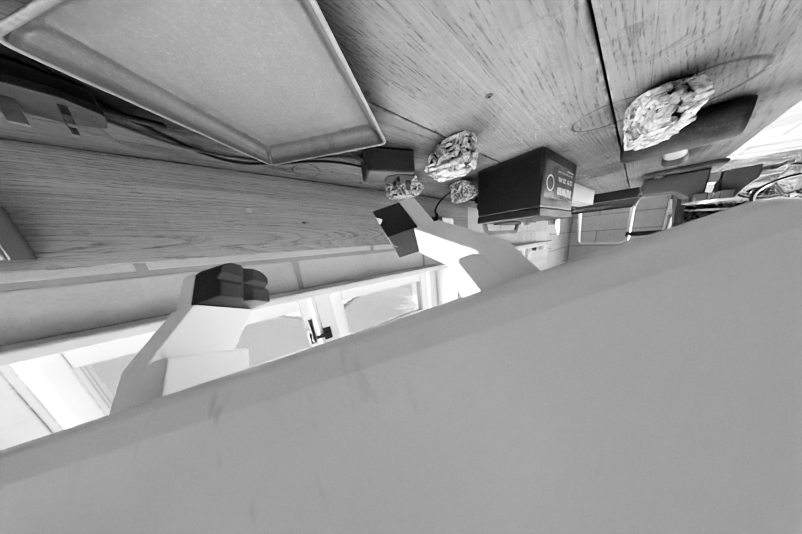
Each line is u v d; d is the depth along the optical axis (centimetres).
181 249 29.9
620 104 22.3
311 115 19.6
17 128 19.4
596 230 209.1
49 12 10.2
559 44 14.7
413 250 6.5
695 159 44.0
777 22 14.2
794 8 13.3
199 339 5.5
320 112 19.2
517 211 37.2
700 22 13.8
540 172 32.7
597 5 12.3
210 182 30.9
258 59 13.5
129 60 13.0
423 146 29.0
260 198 35.2
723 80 19.7
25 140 21.3
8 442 32.7
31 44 10.7
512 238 116.9
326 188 42.2
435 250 5.7
